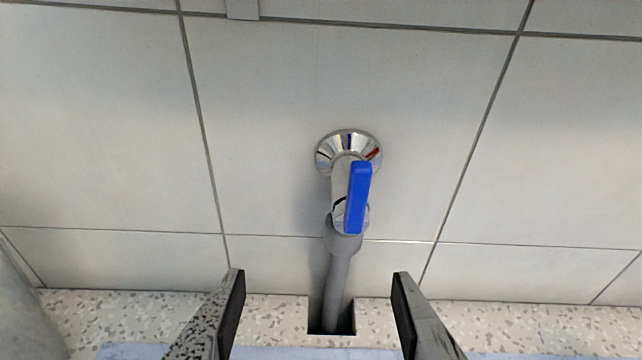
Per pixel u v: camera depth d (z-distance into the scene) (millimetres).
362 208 230
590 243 378
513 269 408
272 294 440
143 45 244
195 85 264
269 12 230
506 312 441
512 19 233
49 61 251
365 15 231
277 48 245
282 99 270
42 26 236
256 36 240
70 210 346
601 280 421
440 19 233
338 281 348
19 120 282
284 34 239
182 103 272
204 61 251
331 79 259
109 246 381
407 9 229
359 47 244
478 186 326
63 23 235
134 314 413
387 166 311
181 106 273
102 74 257
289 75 257
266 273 413
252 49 245
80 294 426
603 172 316
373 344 405
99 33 239
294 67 253
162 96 268
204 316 117
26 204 341
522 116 279
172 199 337
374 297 446
